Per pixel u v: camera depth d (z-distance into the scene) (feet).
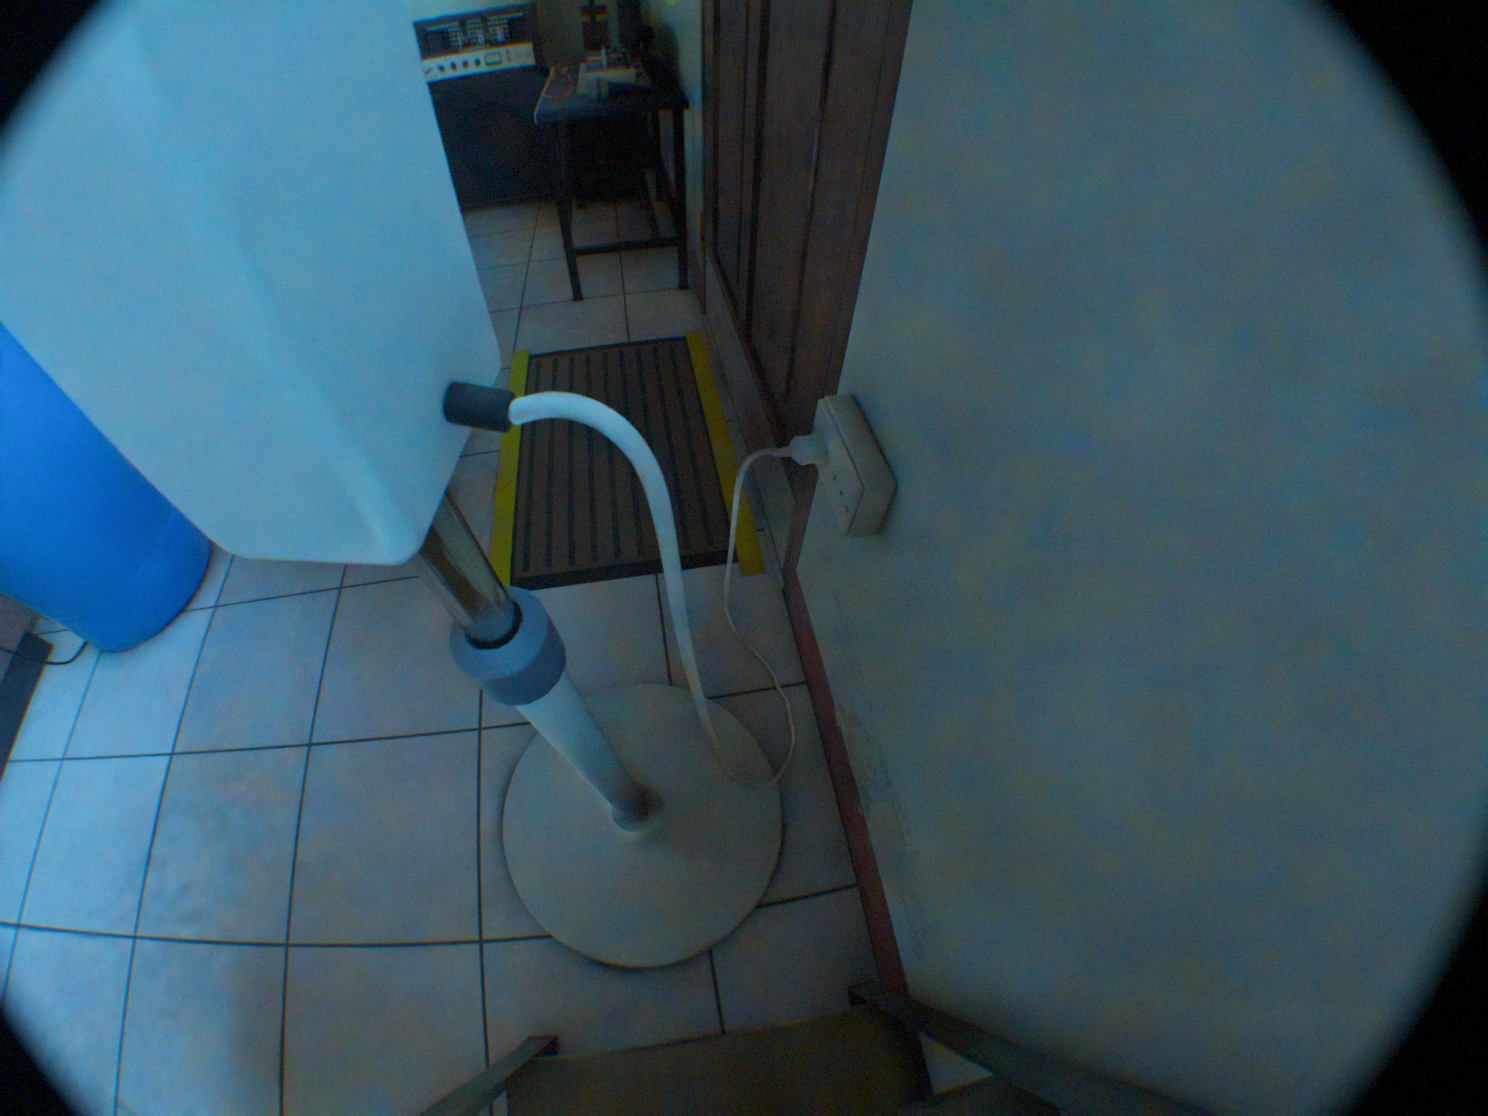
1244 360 0.461
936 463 1.209
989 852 1.131
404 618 2.931
